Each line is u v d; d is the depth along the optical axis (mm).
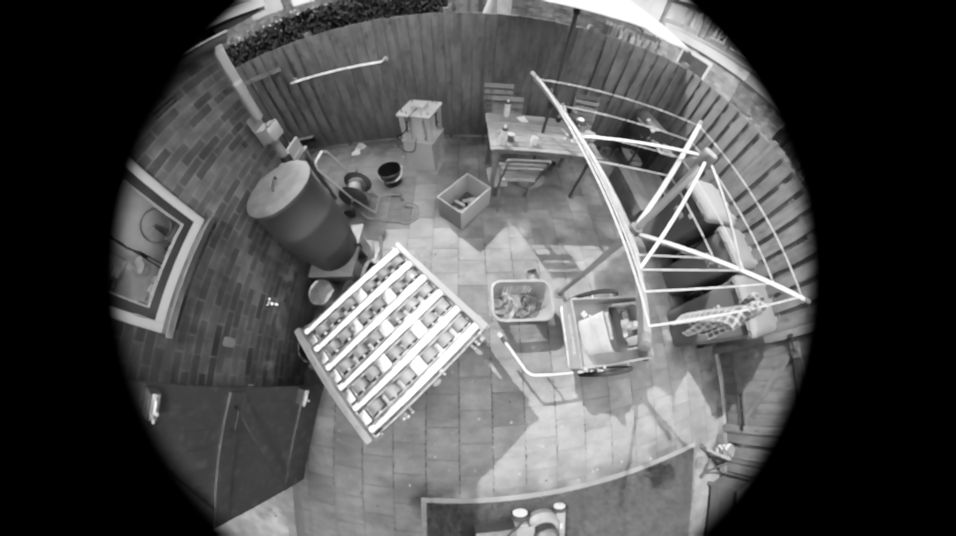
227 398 799
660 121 2462
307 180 1192
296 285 1817
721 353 1762
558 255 2378
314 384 1636
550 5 2769
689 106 1855
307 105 2446
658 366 1850
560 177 2908
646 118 2281
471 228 2509
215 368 906
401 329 1276
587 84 2322
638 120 2389
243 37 1356
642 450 1512
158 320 588
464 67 2241
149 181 492
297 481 1304
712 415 1547
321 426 1635
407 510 1364
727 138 1457
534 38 1845
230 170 1011
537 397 1791
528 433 1663
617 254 2398
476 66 2228
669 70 1771
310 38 1611
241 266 1192
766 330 976
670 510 1143
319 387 1710
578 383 1829
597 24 2935
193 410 580
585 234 2504
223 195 991
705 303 1530
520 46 1957
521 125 2235
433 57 2105
